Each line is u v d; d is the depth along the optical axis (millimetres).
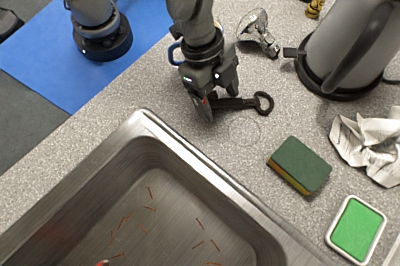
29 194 482
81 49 773
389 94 563
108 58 786
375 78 528
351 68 411
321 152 514
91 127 531
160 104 551
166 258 600
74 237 582
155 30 844
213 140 522
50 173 496
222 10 648
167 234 618
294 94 562
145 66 586
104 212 625
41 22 852
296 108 549
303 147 484
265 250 535
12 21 1399
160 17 864
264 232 467
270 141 522
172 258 600
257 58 596
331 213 473
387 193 486
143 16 865
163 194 652
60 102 746
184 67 424
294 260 442
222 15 642
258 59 595
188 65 424
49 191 480
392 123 464
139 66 586
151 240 613
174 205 643
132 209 639
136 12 871
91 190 520
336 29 459
